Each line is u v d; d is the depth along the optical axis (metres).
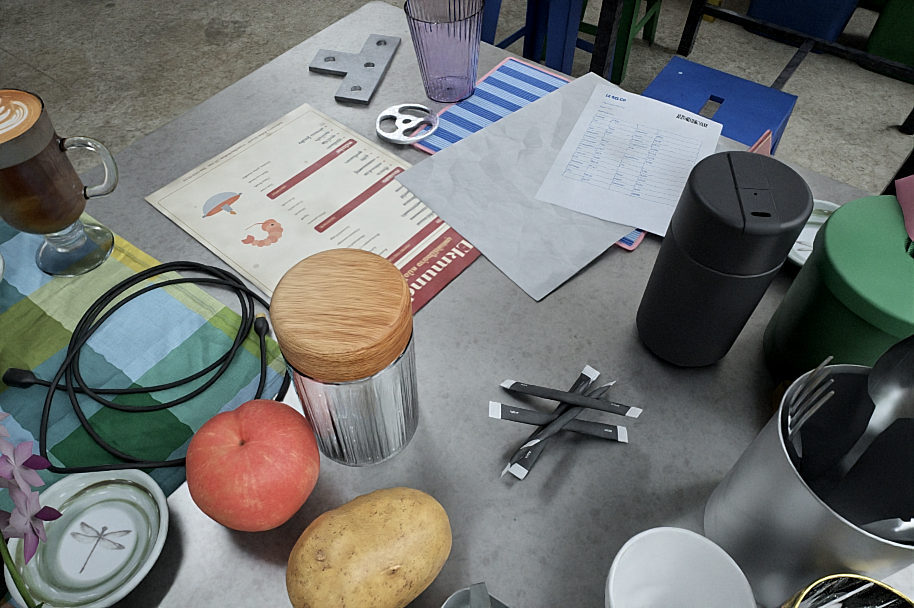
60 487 0.437
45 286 0.574
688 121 0.725
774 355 0.515
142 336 0.541
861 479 0.417
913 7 1.941
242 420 0.413
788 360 0.498
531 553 0.435
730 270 0.428
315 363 0.361
